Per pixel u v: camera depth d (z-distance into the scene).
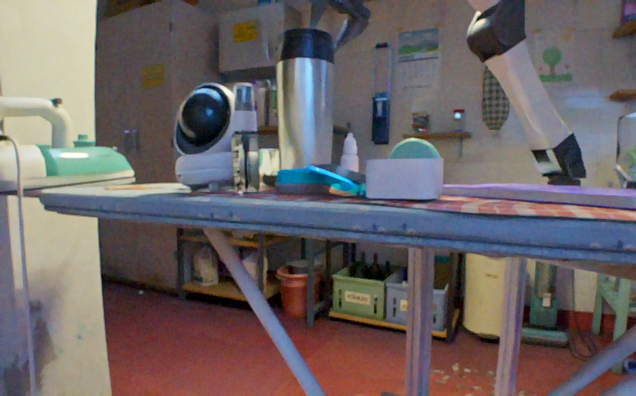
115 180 0.701
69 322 0.828
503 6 0.645
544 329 2.071
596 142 2.054
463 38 2.307
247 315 2.407
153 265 2.794
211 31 2.876
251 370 1.753
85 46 0.828
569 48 2.066
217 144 0.437
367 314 2.235
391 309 2.171
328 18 2.668
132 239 2.867
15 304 0.723
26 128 0.727
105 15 3.027
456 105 2.359
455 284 2.449
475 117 2.319
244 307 2.545
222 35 2.760
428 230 0.282
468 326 2.158
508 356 1.048
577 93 2.074
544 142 0.715
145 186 0.614
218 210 0.363
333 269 2.806
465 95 2.332
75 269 0.840
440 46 2.367
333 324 2.277
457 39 2.323
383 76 2.534
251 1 2.919
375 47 2.491
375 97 2.550
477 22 0.723
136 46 2.696
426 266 0.856
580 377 0.433
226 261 0.592
